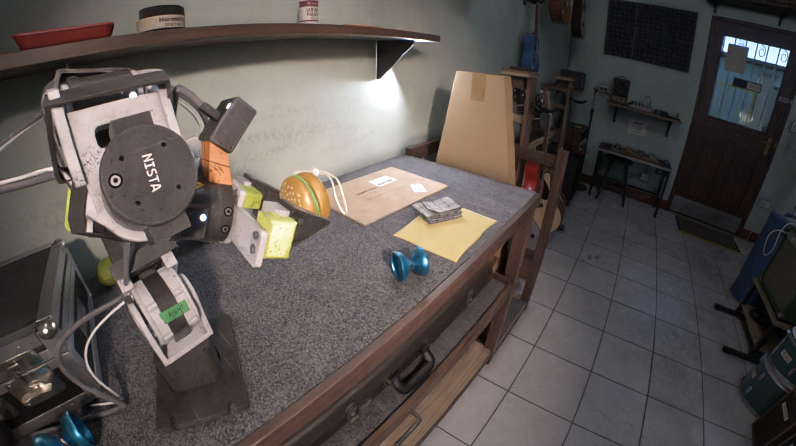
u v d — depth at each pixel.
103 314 0.418
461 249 0.668
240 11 0.592
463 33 1.309
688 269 1.855
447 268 0.611
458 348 0.812
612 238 2.263
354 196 0.879
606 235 2.305
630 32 2.411
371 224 0.754
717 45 1.916
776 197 1.930
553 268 1.925
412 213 0.809
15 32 0.273
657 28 2.217
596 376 1.182
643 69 2.489
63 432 0.202
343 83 0.914
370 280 0.573
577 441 0.924
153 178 0.139
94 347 0.337
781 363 0.771
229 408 0.322
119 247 0.269
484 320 0.905
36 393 0.209
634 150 2.851
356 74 0.940
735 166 2.160
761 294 1.136
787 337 0.787
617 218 2.582
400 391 0.679
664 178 2.716
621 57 2.591
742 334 1.239
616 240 2.236
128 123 0.131
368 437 0.581
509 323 1.435
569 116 3.137
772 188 1.940
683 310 1.488
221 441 0.282
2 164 0.315
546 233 1.375
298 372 0.389
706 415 0.889
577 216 2.591
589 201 2.893
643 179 2.848
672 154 2.582
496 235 0.722
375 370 0.646
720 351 1.171
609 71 2.731
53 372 0.232
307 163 0.914
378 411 0.648
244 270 0.576
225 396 0.329
